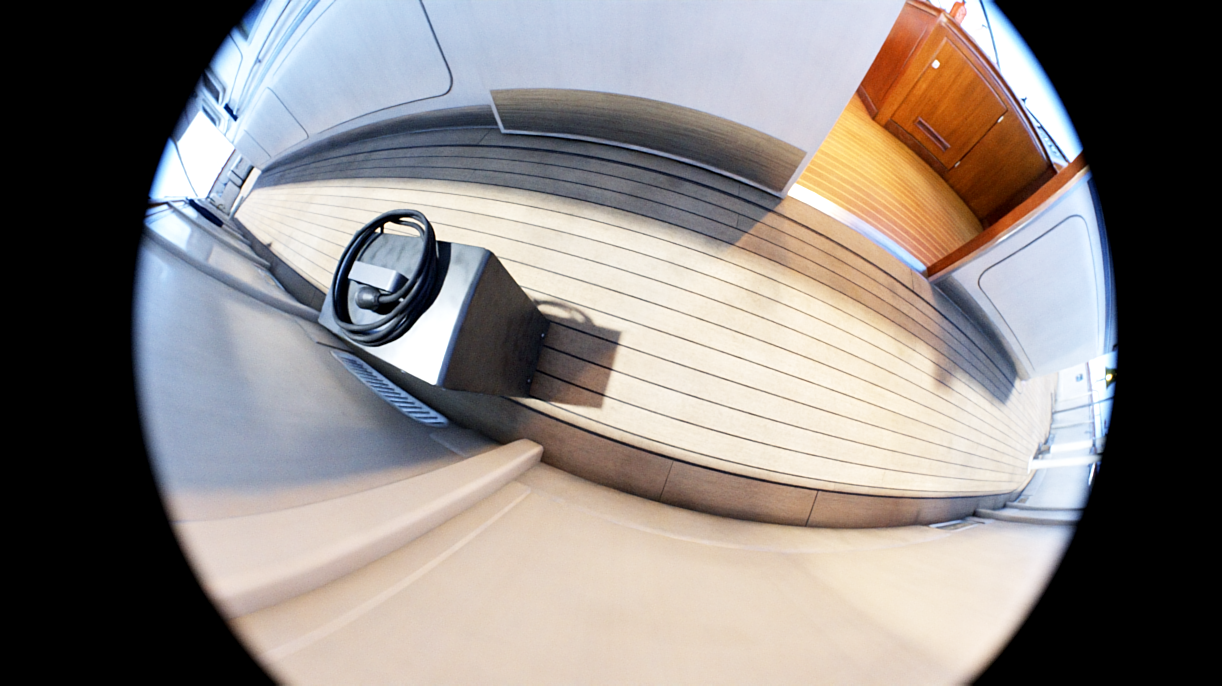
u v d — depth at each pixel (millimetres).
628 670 88
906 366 542
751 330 567
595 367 547
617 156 689
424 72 489
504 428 513
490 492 281
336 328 255
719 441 510
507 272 335
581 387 537
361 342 243
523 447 435
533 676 68
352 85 460
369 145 798
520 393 483
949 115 473
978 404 491
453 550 155
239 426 68
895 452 483
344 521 87
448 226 638
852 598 157
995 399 486
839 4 138
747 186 669
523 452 410
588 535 281
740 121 486
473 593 120
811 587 203
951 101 395
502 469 314
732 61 354
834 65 258
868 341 561
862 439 499
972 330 570
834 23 179
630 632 129
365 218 667
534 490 356
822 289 595
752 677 77
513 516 261
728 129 519
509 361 408
